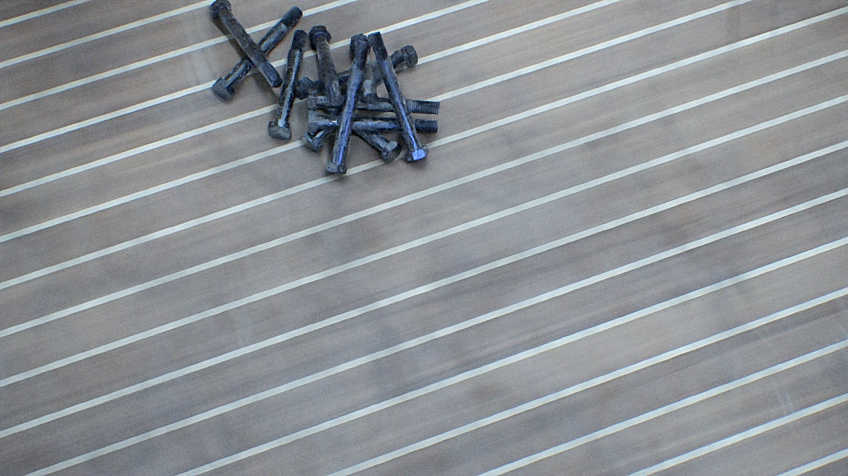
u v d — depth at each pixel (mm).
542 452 2048
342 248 2172
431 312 2132
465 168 2231
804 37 2340
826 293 2156
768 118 2277
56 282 2141
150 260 2159
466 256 2170
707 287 2157
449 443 2051
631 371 2100
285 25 2315
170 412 2063
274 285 2146
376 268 2160
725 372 2102
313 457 2039
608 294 2149
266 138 2247
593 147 2250
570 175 2229
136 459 2034
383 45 2197
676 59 2318
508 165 2235
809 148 2256
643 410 2076
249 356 2099
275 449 2043
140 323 2117
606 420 2069
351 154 2238
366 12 2344
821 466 2047
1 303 2126
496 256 2171
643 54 2321
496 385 2088
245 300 2135
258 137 2247
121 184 2210
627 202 2212
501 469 2037
